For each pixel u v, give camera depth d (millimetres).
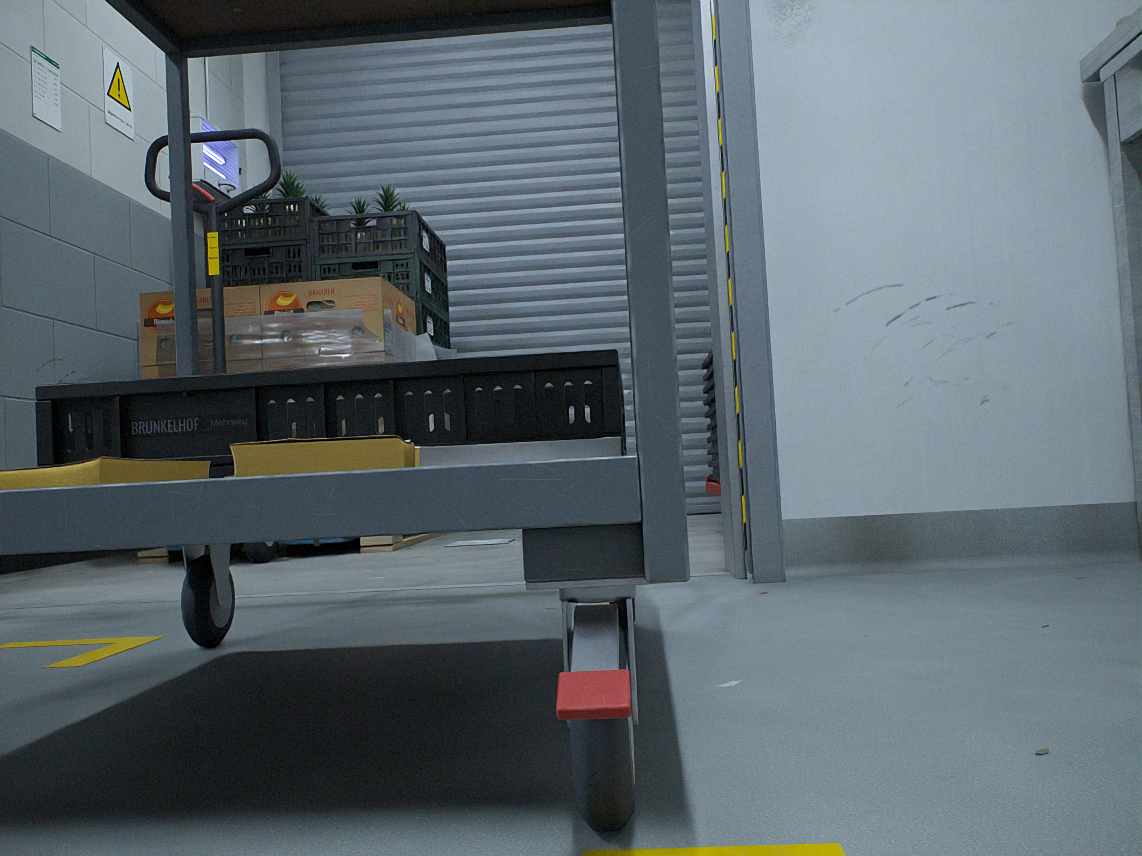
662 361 581
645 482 578
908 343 1894
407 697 1012
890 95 1916
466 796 687
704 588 1777
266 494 593
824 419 1898
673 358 580
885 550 1878
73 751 868
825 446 1896
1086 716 804
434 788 709
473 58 4720
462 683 1067
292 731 897
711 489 3201
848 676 999
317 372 1046
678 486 577
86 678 1218
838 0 1930
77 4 3350
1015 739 751
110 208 3490
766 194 1923
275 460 641
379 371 1042
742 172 1842
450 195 4681
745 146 1844
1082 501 1861
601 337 4588
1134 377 1793
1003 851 543
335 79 4748
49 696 1118
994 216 1894
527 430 1039
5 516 602
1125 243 1798
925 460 1883
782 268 1915
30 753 869
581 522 580
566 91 4674
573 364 1029
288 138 4755
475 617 1566
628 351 4577
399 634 1434
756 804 639
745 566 1895
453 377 1047
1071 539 1857
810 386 1903
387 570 2490
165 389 1056
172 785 751
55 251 3137
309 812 671
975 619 1296
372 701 1002
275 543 3037
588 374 1038
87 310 3303
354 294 3248
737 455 1902
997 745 739
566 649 616
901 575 1812
